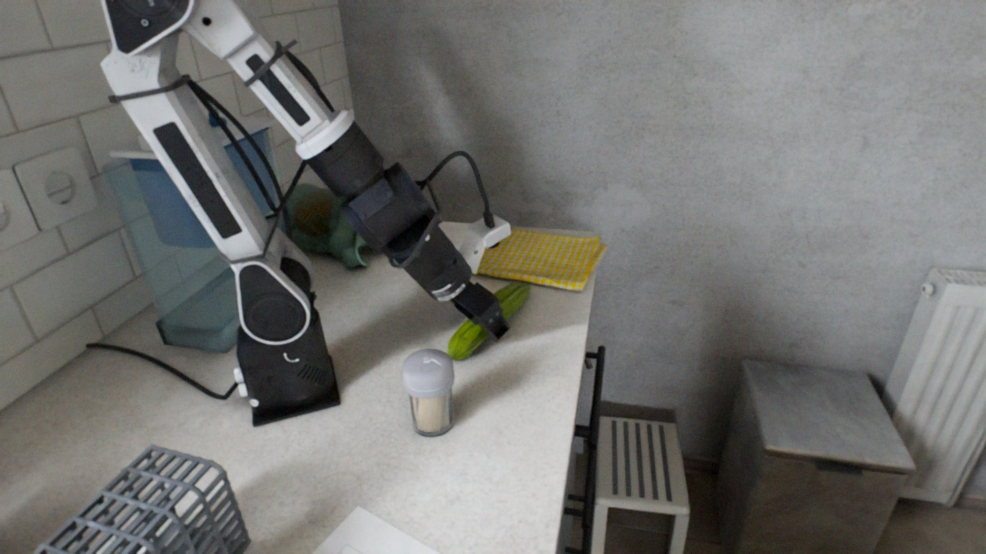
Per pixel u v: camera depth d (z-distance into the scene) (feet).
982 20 3.241
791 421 3.799
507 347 2.232
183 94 1.526
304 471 1.707
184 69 2.707
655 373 4.911
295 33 3.580
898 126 3.598
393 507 1.583
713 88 3.753
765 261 4.218
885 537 4.620
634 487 4.258
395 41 4.103
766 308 4.390
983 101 3.424
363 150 1.649
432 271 1.913
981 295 3.627
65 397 2.042
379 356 2.206
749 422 4.041
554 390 1.998
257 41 1.453
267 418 1.894
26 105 1.997
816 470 3.603
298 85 1.531
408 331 2.352
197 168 1.547
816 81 3.591
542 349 2.213
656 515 4.894
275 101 1.527
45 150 2.079
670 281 4.474
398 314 2.470
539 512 1.554
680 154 4.002
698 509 4.932
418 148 4.451
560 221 4.457
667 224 4.264
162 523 1.478
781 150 3.832
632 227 4.340
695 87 3.776
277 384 1.894
